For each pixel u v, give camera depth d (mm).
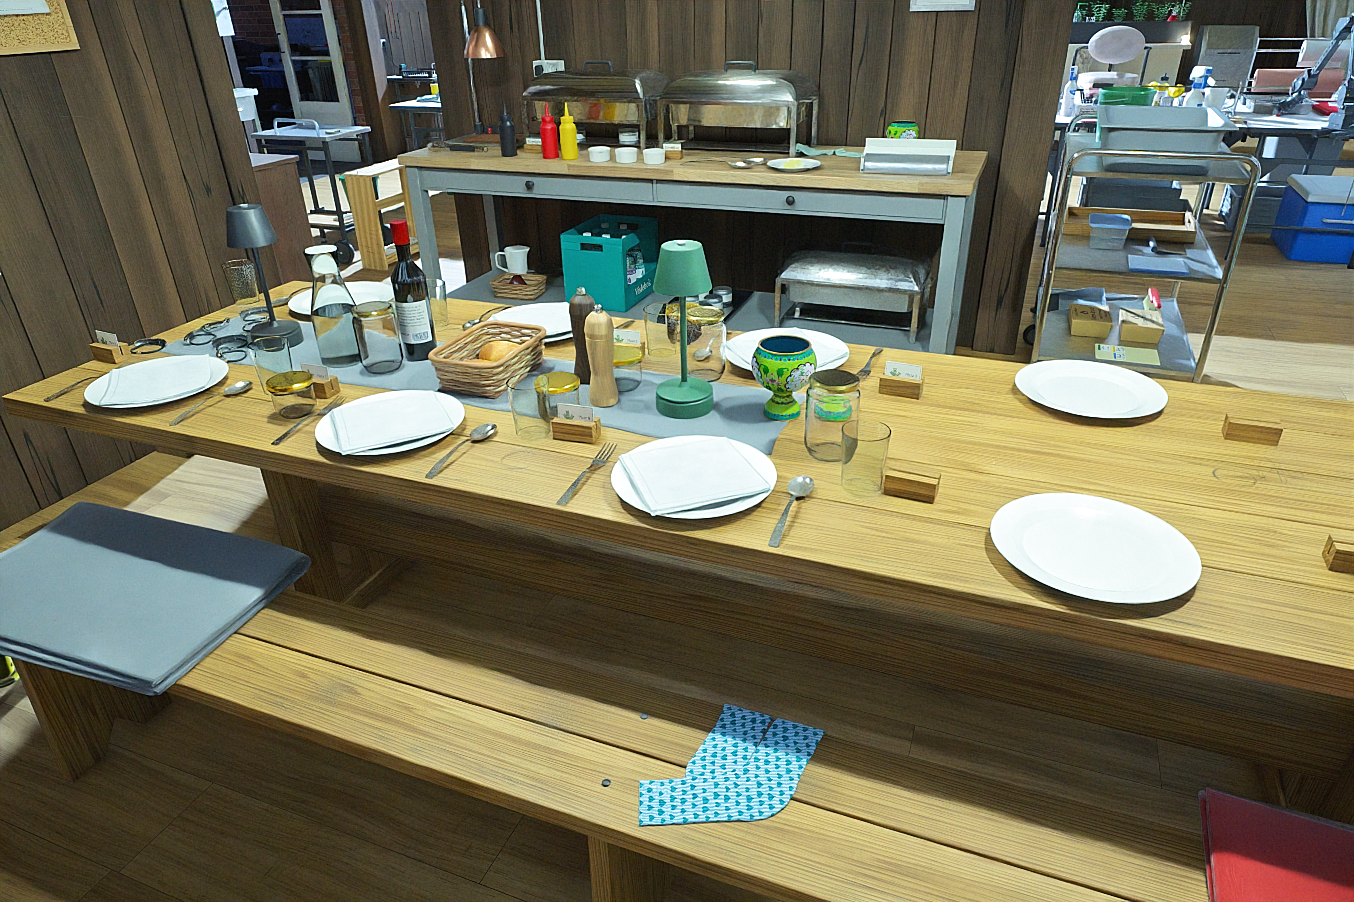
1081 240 3324
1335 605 1115
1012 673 1632
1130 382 1699
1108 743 1897
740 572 1895
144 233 3063
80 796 1841
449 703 1417
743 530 1302
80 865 1694
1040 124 3390
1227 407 1625
